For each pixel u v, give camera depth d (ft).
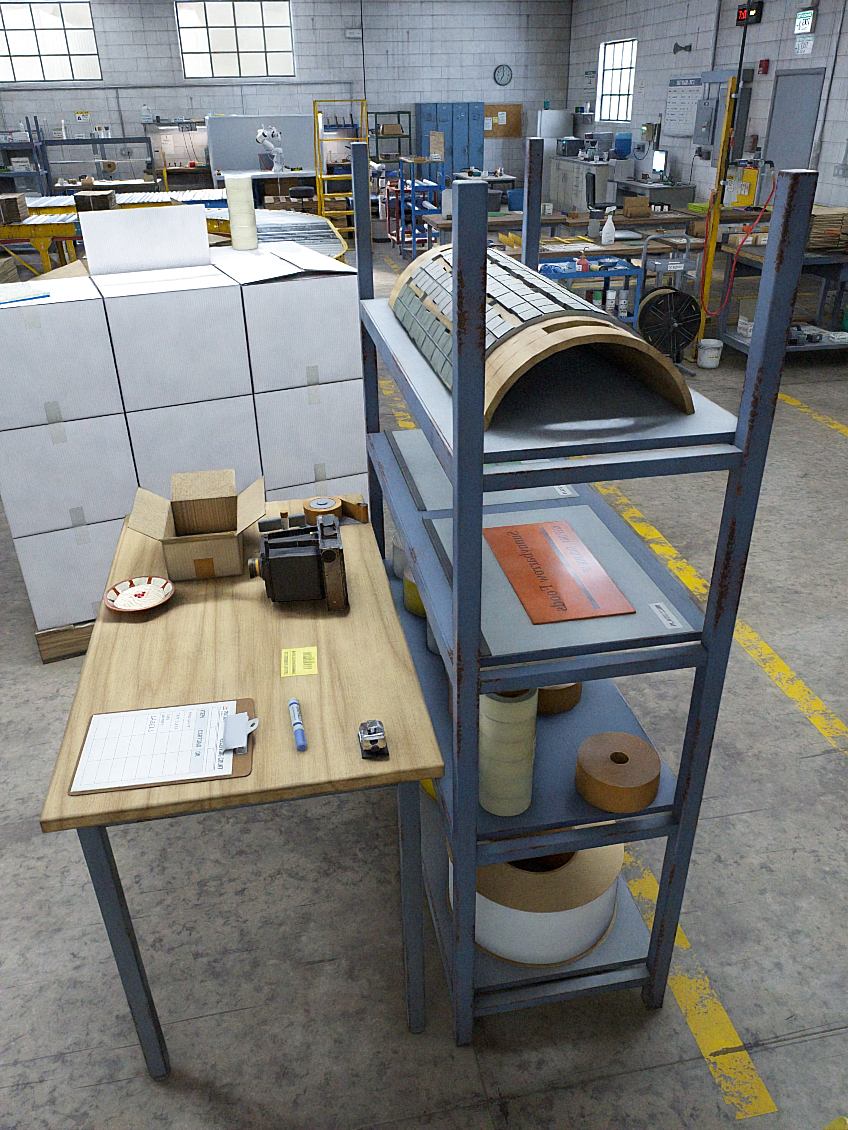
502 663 4.895
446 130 52.430
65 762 5.121
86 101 49.618
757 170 34.613
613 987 6.390
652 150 43.516
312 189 40.981
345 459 11.387
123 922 5.359
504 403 4.924
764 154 34.031
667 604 5.326
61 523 10.185
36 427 9.600
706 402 4.878
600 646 4.967
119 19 48.050
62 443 9.788
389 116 52.886
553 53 52.873
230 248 12.298
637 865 7.836
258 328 10.152
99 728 5.372
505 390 4.423
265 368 10.399
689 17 38.570
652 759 5.767
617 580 5.600
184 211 10.598
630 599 5.387
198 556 6.948
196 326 9.842
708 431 4.459
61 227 28.848
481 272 3.695
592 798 5.706
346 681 5.788
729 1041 6.357
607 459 4.316
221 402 10.357
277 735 5.307
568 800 5.770
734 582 4.754
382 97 52.320
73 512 10.186
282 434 10.864
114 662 6.032
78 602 10.701
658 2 41.238
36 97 49.077
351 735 5.295
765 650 10.815
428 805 7.923
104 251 10.458
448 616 5.256
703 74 37.002
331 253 21.809
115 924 5.355
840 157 29.687
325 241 23.526
